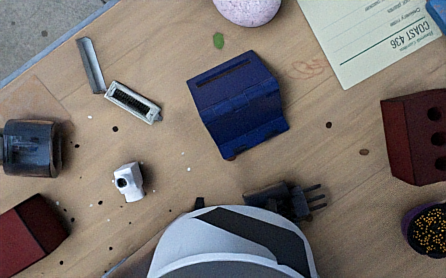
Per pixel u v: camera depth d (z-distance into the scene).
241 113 0.338
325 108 0.385
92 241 0.392
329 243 0.399
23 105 0.375
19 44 1.239
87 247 0.392
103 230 0.391
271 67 0.379
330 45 0.377
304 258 0.147
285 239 0.146
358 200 0.396
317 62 0.380
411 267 0.405
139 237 0.393
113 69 0.375
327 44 0.377
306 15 0.374
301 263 0.146
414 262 0.404
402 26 0.378
